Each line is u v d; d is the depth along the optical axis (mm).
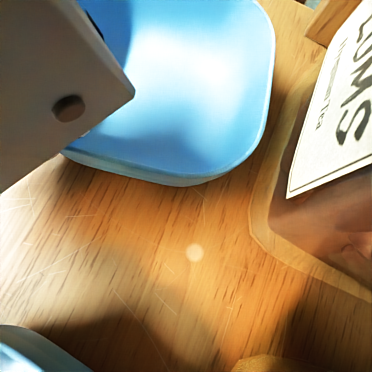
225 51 145
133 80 145
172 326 118
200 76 151
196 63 151
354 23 99
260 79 117
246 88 132
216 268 128
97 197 130
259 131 100
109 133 134
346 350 126
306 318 127
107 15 138
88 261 121
